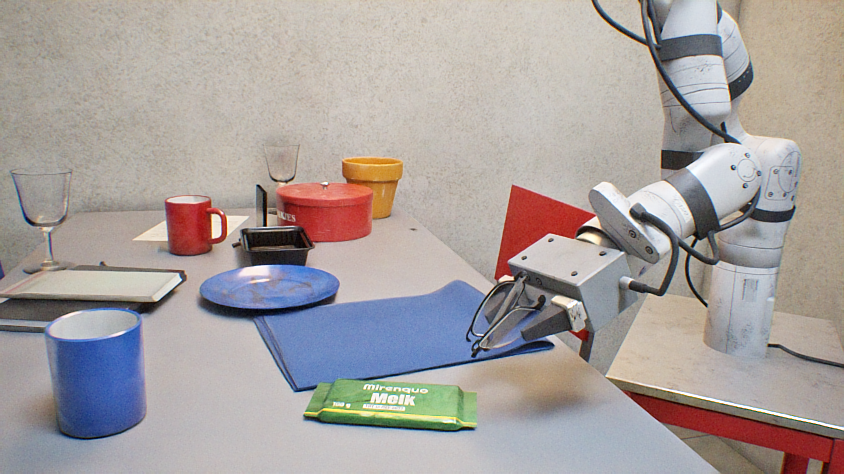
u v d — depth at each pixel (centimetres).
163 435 57.6
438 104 164.6
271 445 56.7
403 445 57.4
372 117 160.6
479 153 170.9
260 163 155.6
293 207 125.5
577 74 173.4
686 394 85.4
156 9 141.5
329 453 55.8
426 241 129.5
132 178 148.3
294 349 74.8
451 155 168.8
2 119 138.1
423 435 59.2
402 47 158.7
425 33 159.4
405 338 79.6
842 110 152.6
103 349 54.8
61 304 83.3
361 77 157.6
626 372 91.1
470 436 59.3
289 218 126.7
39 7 135.2
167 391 65.5
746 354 97.6
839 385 89.1
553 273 60.1
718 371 92.4
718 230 66.4
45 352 73.4
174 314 86.3
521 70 168.7
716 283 99.0
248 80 150.4
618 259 58.5
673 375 90.7
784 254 170.8
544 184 178.4
